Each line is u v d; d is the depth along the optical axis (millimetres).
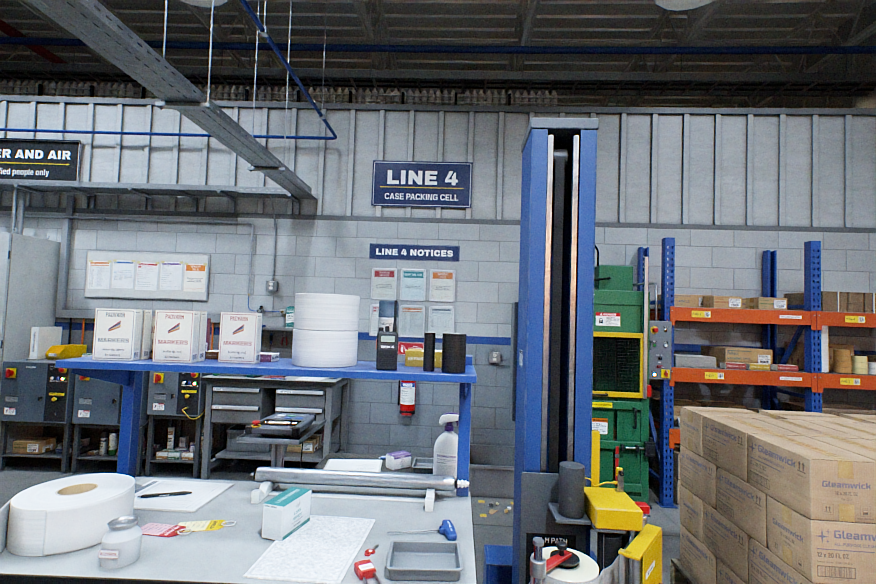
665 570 2819
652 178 4558
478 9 6643
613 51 5867
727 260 4488
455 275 4573
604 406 3763
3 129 4727
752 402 4413
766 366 3870
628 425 3786
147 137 4780
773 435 1921
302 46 6020
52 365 4118
